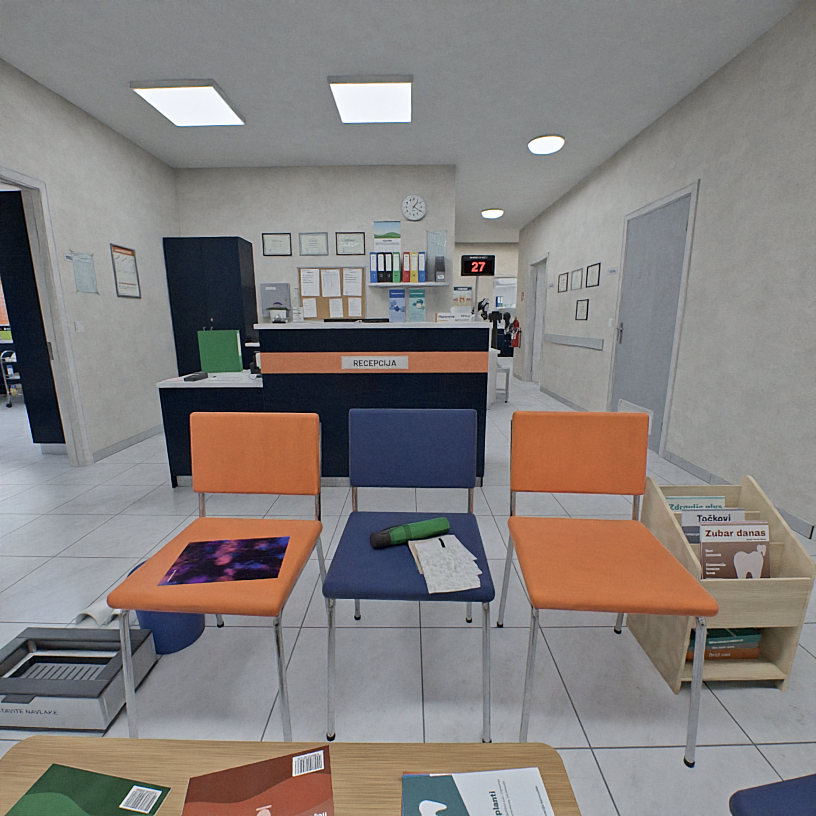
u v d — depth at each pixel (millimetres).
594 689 1254
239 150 4016
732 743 1079
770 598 1156
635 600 956
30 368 3357
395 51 2537
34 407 3429
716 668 1248
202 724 1148
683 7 2145
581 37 2400
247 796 579
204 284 4323
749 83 2444
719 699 1210
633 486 1300
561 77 2813
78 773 605
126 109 3183
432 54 2568
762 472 2396
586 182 4794
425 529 1210
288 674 1318
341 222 4570
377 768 621
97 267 3354
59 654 1299
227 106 3088
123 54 2513
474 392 2624
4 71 2526
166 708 1195
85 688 1103
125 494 2701
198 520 1345
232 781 598
